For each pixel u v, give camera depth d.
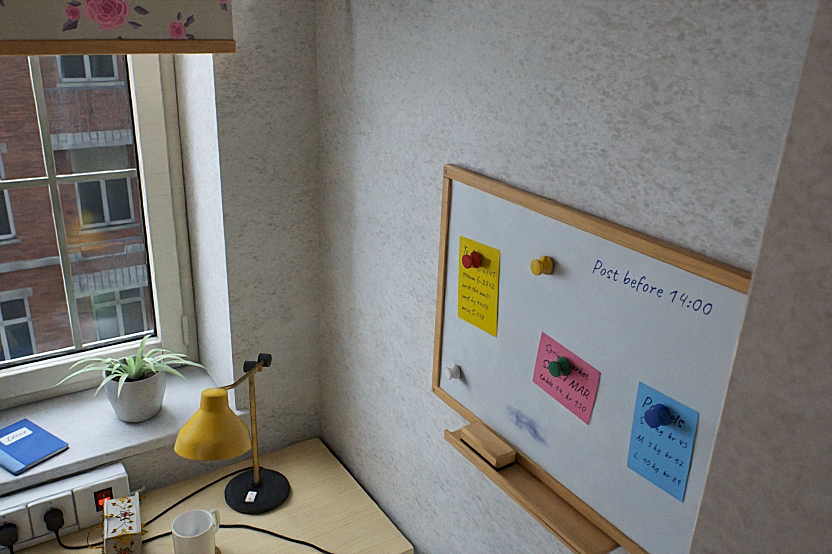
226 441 1.270
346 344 1.673
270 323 1.701
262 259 1.632
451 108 1.169
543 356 1.061
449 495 1.396
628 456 0.952
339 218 1.587
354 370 1.661
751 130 0.742
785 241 0.428
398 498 1.587
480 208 1.128
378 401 1.585
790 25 0.690
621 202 0.904
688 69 0.791
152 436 1.615
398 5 1.245
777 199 0.425
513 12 1.007
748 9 0.722
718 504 0.503
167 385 1.819
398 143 1.325
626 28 0.851
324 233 1.667
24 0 1.176
